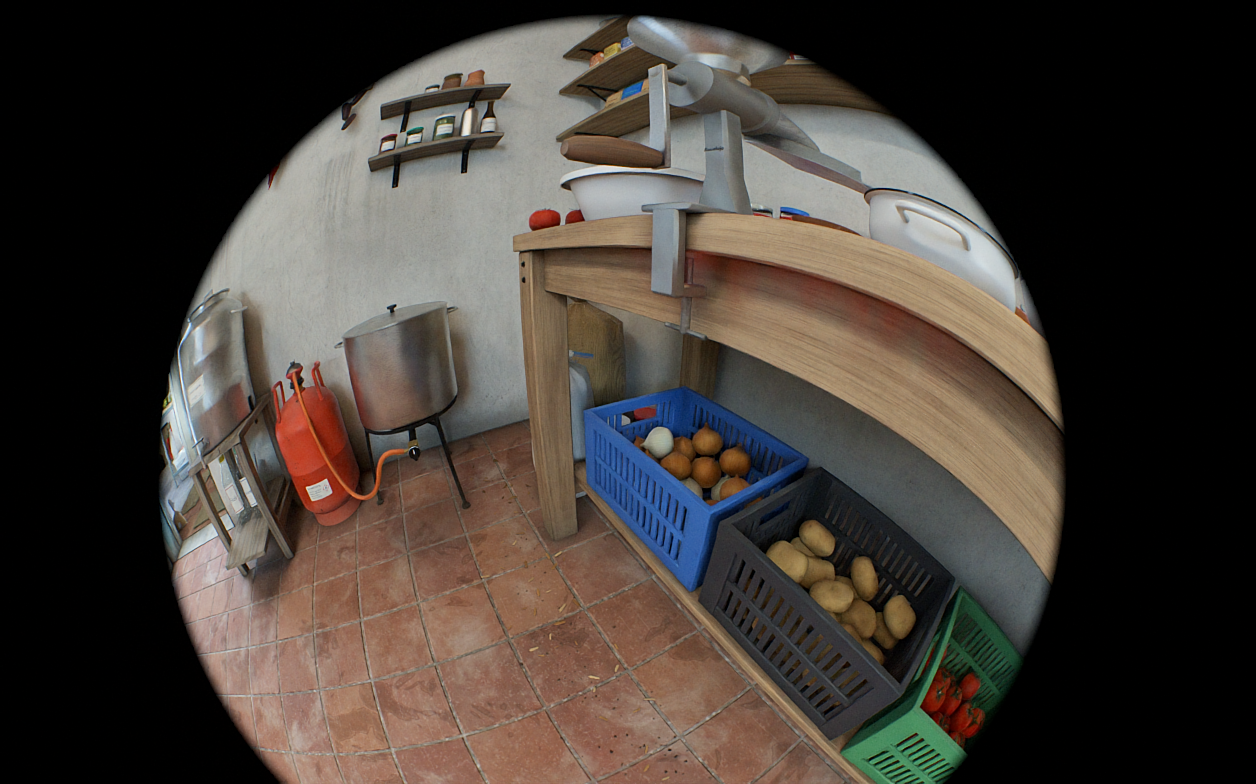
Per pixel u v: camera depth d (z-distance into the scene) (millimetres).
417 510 1124
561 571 953
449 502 1165
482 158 885
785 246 192
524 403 1606
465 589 880
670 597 885
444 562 950
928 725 185
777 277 246
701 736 570
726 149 222
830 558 657
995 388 104
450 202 948
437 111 608
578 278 532
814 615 386
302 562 857
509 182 1013
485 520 1101
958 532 470
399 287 1040
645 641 778
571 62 642
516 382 1532
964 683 263
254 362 750
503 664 712
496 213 1075
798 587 417
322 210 627
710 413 879
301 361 920
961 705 228
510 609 841
